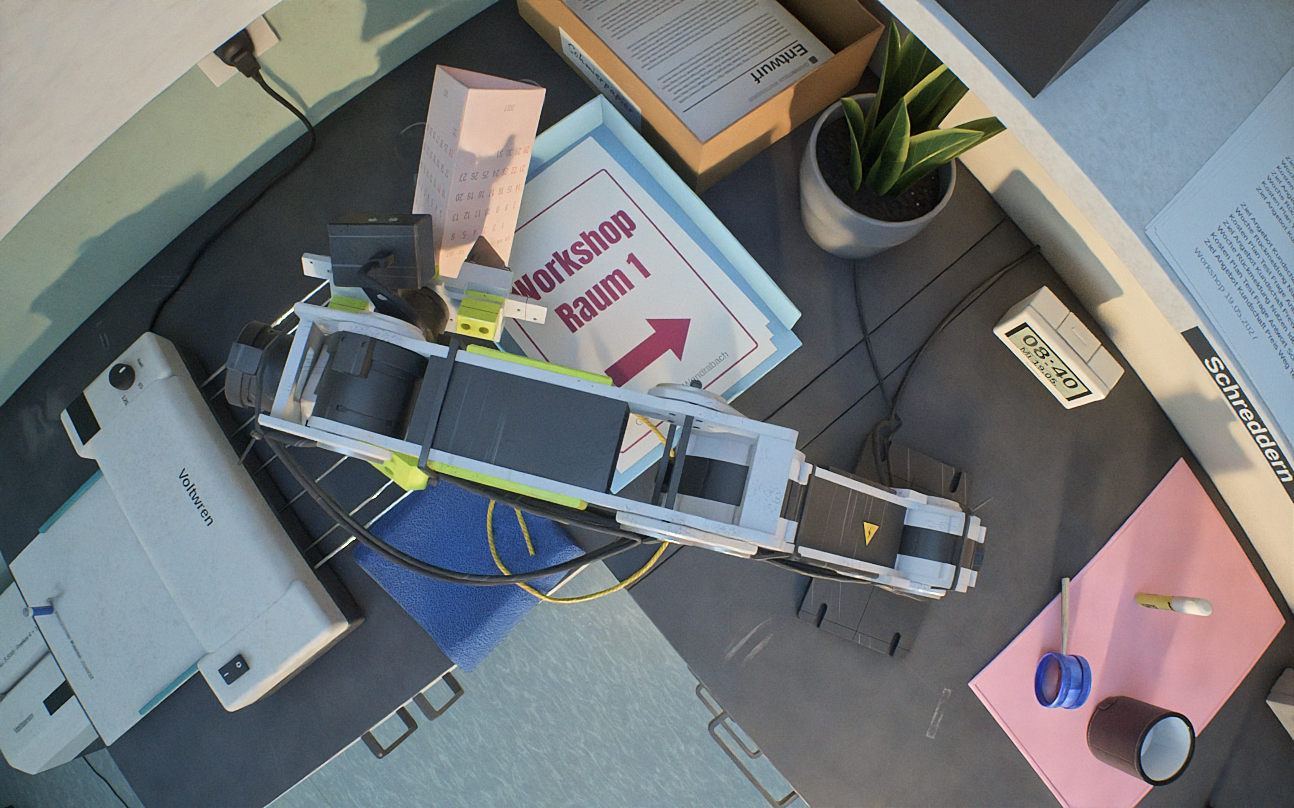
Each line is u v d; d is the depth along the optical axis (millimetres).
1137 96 294
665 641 1590
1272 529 697
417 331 418
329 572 711
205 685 706
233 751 694
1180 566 738
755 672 719
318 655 688
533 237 785
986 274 792
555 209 791
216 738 696
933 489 741
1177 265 279
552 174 799
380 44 778
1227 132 293
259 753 695
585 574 1612
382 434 395
